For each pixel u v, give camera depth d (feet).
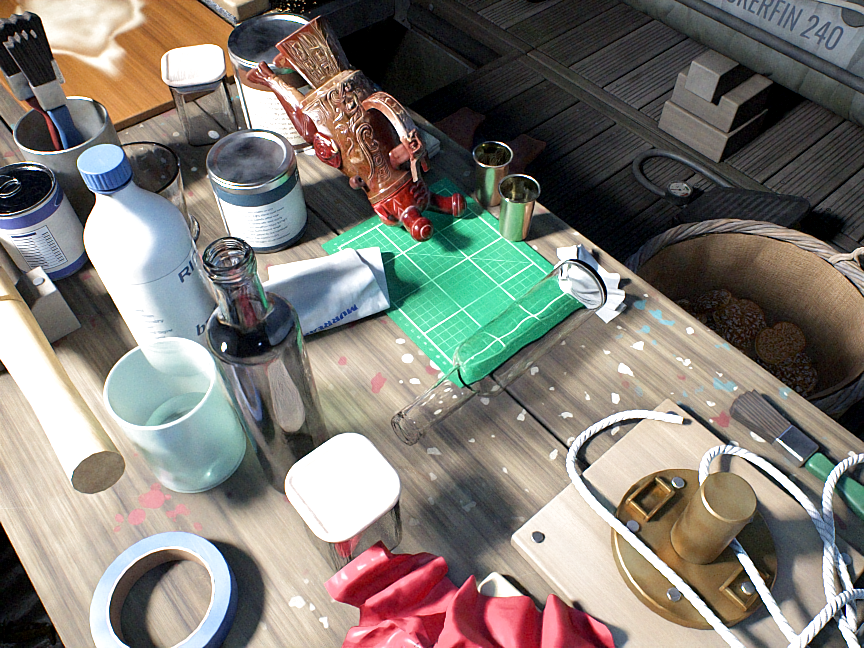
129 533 1.973
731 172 6.764
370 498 1.710
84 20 3.438
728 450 2.020
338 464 1.763
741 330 5.200
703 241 5.135
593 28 8.239
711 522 1.626
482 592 1.841
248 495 2.039
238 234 2.533
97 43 3.321
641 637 1.754
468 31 8.503
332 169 2.866
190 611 1.849
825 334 5.154
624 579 1.826
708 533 1.663
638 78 7.661
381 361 2.313
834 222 6.369
